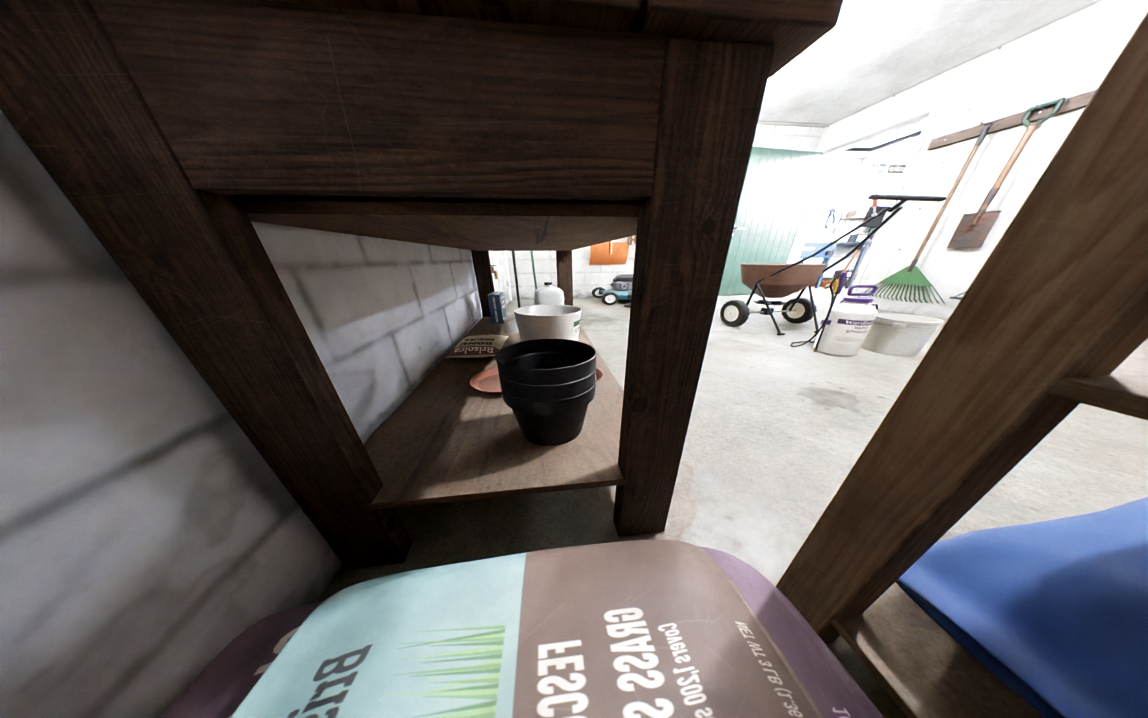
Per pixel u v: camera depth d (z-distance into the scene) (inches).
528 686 6.92
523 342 21.85
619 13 7.52
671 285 11.84
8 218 7.68
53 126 7.63
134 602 9.42
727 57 8.63
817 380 45.48
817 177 128.72
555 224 14.23
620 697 6.72
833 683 9.09
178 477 10.76
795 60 79.45
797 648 9.72
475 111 8.51
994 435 7.80
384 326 25.60
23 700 7.38
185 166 8.31
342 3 7.16
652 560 10.50
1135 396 5.91
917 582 11.86
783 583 15.59
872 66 82.23
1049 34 67.92
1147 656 8.69
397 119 8.39
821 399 39.43
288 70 7.66
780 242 138.31
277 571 14.26
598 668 7.25
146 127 7.84
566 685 6.93
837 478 25.39
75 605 8.27
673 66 8.58
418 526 21.15
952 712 10.16
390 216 11.16
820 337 57.51
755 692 6.87
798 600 14.69
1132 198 5.77
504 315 60.81
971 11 63.95
